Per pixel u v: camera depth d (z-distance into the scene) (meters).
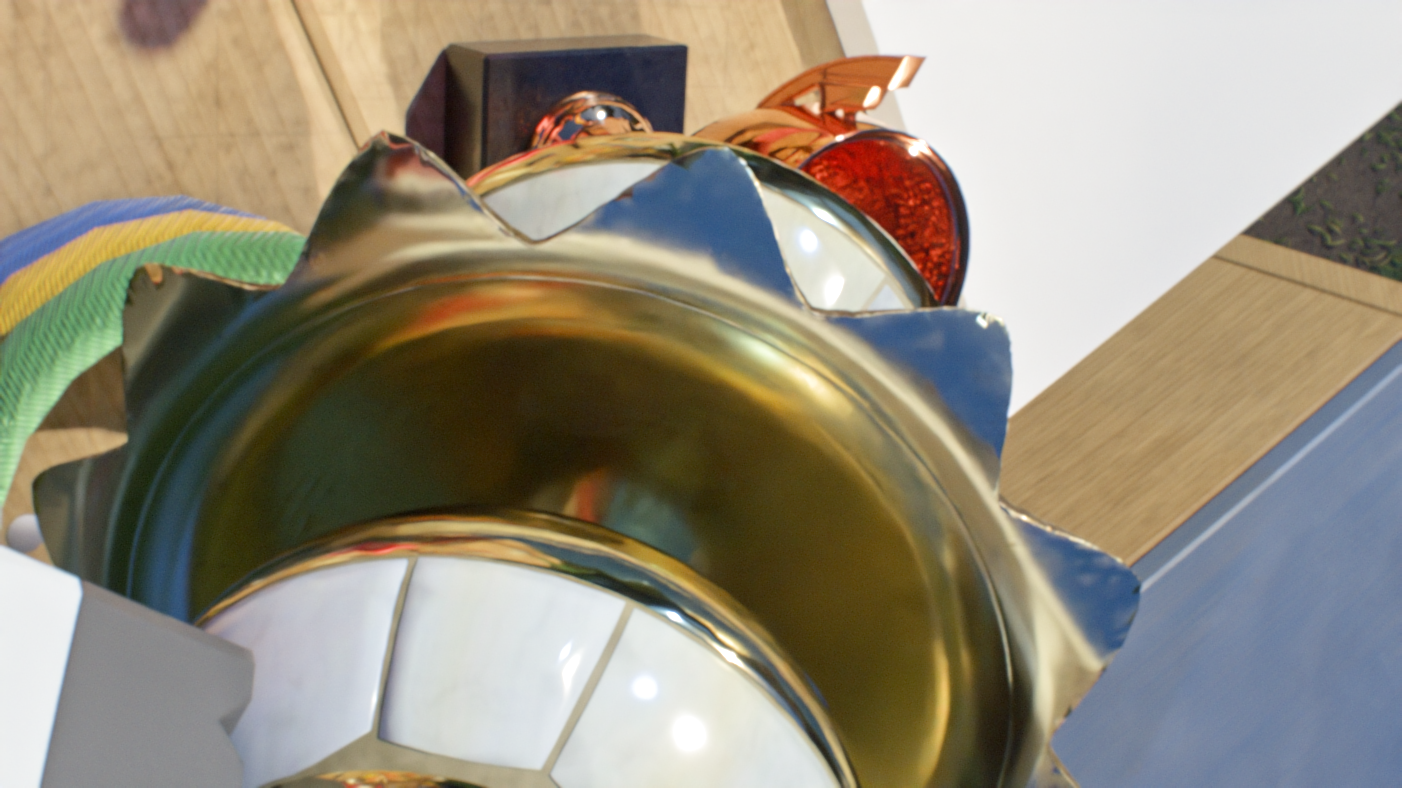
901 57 0.401
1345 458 1.037
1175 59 0.626
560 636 0.105
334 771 0.102
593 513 0.142
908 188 0.444
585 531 0.114
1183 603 0.991
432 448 0.138
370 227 0.127
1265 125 0.659
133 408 0.134
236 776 0.093
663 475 0.137
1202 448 1.044
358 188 0.127
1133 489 1.035
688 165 0.124
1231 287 1.161
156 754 0.091
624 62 0.510
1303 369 1.072
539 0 0.517
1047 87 0.598
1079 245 0.624
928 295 0.168
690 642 0.108
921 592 0.132
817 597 0.138
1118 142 0.621
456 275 0.127
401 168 0.126
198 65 0.470
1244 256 1.184
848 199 0.461
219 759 0.093
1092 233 0.626
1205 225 0.655
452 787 0.100
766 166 0.165
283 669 0.105
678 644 0.107
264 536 0.140
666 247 0.124
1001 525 0.129
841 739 0.115
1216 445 1.042
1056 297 0.624
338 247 0.127
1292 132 0.668
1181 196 0.644
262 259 0.437
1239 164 0.657
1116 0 0.605
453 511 0.114
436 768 0.101
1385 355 1.058
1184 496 1.016
